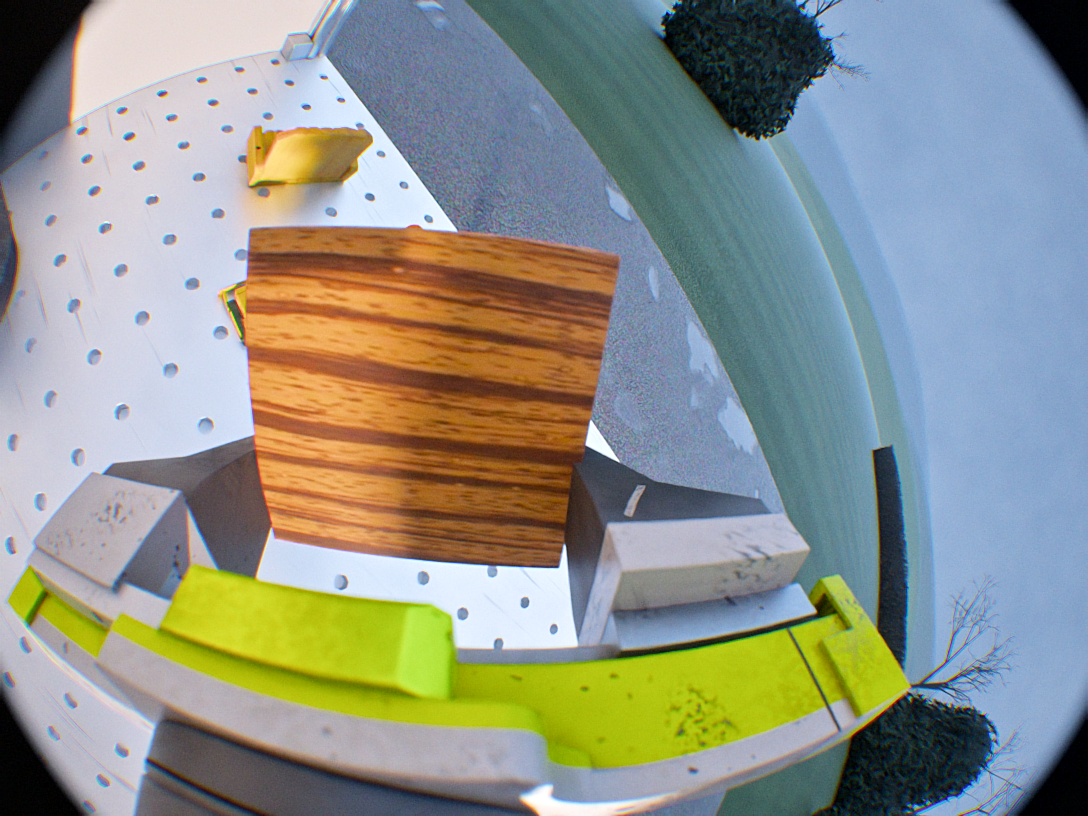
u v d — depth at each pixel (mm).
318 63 328
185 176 220
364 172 361
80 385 150
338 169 313
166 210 208
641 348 2328
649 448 2144
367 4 1414
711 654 56
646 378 2287
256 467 90
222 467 74
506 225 1776
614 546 64
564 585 426
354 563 284
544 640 388
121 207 173
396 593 301
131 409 182
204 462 75
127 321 184
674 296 2866
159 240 205
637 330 2348
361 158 361
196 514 63
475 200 1674
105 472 58
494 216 1735
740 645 58
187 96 208
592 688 51
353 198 348
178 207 217
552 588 413
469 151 1722
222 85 238
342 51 1272
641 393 2212
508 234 1771
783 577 67
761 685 50
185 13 123
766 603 65
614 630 61
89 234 151
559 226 2067
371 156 370
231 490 77
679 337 2740
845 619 59
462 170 1660
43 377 122
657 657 56
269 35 248
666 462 2236
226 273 250
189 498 61
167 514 53
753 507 79
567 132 2461
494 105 1964
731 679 52
